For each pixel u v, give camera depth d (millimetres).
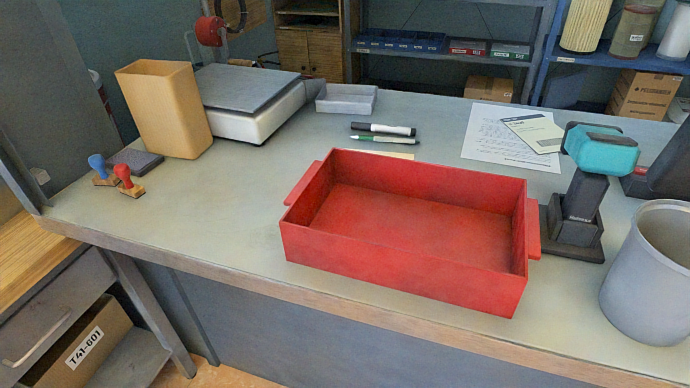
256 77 838
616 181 645
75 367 1038
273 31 2618
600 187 464
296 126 832
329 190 633
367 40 2581
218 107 736
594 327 431
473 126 808
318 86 937
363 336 902
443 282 443
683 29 1924
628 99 2157
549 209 551
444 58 2348
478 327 437
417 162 577
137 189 645
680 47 1973
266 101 744
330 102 859
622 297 408
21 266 663
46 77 611
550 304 458
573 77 2394
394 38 2514
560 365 416
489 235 548
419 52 2383
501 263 506
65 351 1001
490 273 409
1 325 674
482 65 2705
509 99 2392
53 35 615
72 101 661
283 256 533
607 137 437
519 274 430
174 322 1243
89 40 1386
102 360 1134
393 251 440
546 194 623
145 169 699
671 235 426
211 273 543
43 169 634
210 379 1292
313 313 912
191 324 1158
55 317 772
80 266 810
